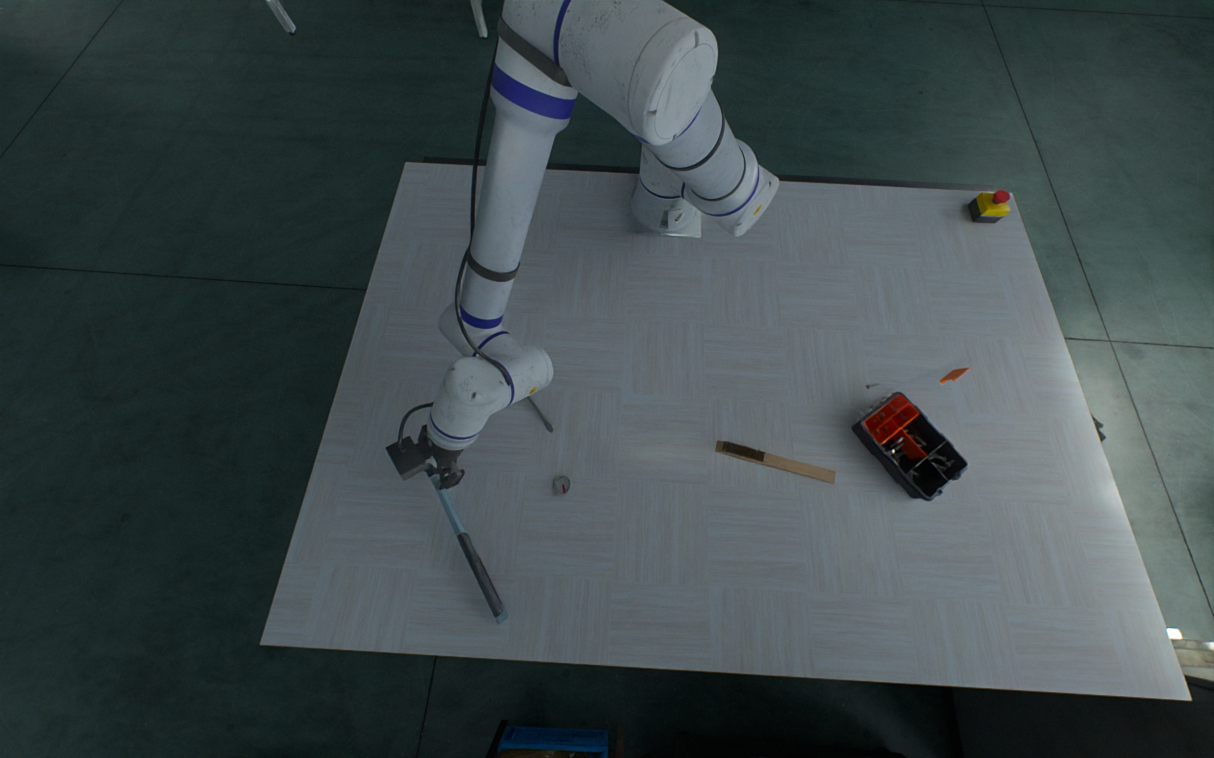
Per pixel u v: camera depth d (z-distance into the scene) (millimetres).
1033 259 1223
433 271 1185
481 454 1006
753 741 1479
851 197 1296
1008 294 1180
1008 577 925
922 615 897
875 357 1107
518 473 992
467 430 760
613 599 901
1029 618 898
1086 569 933
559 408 1049
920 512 971
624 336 1120
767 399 1063
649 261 1205
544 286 1172
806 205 1283
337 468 991
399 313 1137
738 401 1061
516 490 978
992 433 1039
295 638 869
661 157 642
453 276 1180
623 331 1126
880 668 863
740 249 1223
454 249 1212
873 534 953
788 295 1171
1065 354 1117
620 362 1094
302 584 904
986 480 999
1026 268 1211
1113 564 937
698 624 887
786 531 954
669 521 958
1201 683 896
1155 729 962
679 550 937
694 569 924
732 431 1033
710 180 759
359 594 899
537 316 1139
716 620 890
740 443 1023
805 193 1299
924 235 1248
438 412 743
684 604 900
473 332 830
